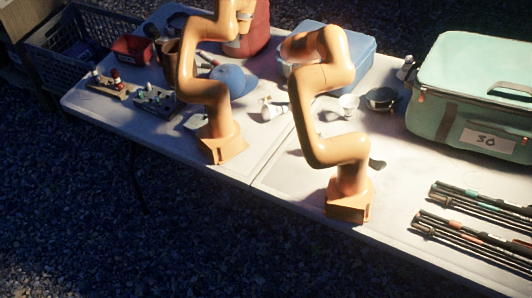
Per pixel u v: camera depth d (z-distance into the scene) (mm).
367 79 1939
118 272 2492
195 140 1905
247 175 1762
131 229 2639
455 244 1475
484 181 1584
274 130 1865
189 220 2604
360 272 2264
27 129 3251
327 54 1384
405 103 1833
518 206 1484
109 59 2306
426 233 1511
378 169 1676
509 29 3035
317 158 1409
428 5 3289
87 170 2947
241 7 1711
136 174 2861
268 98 1953
